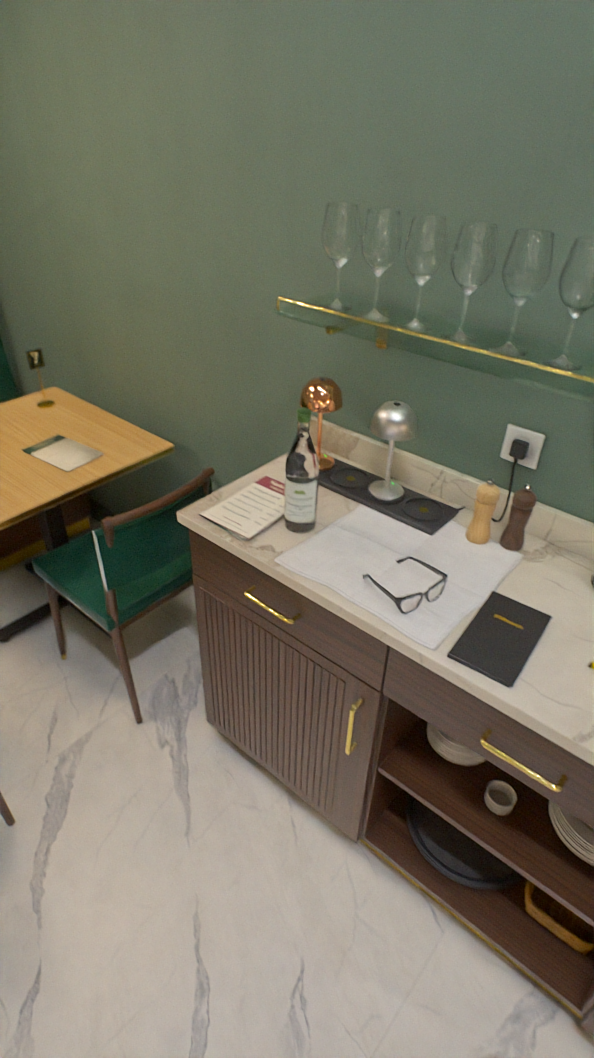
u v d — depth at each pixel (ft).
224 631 5.296
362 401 5.296
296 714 5.076
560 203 3.663
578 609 4.011
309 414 4.139
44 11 5.787
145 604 6.240
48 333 8.359
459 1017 4.645
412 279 4.500
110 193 6.284
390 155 4.212
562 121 3.480
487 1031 4.579
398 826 5.462
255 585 4.658
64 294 7.674
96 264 6.965
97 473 6.368
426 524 4.676
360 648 4.139
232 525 4.629
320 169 4.606
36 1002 4.654
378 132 4.198
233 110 4.885
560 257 3.789
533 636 3.748
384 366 4.991
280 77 4.498
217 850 5.627
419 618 3.900
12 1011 4.605
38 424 7.269
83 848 5.611
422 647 3.695
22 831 5.725
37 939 5.000
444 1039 4.533
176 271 6.137
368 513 4.877
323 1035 4.534
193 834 5.743
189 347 6.515
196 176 5.433
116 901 5.250
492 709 3.565
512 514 4.387
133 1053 4.421
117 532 5.315
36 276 7.928
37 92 6.354
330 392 4.886
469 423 4.703
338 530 4.673
